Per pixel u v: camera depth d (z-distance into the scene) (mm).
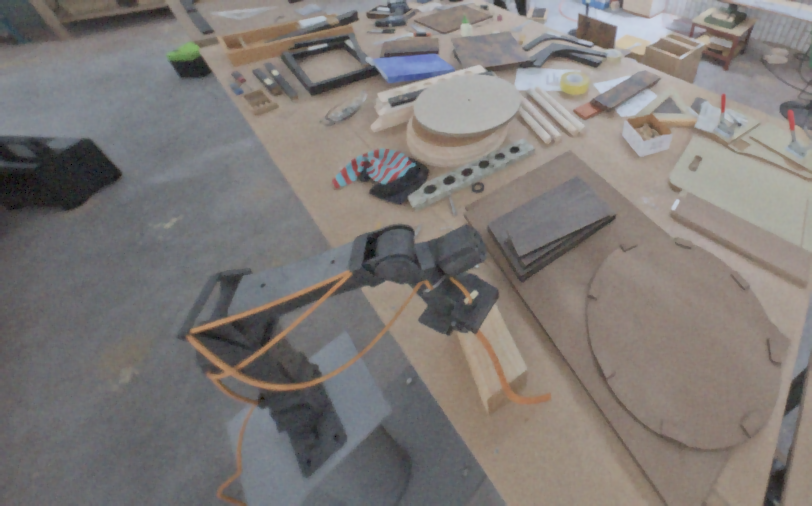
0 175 1637
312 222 1815
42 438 1113
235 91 1488
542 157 1307
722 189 1205
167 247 1657
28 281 1496
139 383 1240
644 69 1942
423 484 1073
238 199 1904
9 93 2538
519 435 668
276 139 1300
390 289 877
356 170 1191
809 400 741
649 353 770
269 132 1329
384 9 2367
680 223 1098
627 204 1118
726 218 1096
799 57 3918
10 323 1365
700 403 702
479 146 1233
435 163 1225
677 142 1429
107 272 1546
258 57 1757
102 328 1370
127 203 1841
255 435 693
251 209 1857
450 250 565
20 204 1750
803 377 896
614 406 695
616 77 1847
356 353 817
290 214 1846
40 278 1508
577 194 1101
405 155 1233
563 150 1347
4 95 2516
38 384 1221
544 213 980
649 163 1316
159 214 1799
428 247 581
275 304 454
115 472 1063
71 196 1770
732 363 764
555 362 770
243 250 1668
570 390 730
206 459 1097
